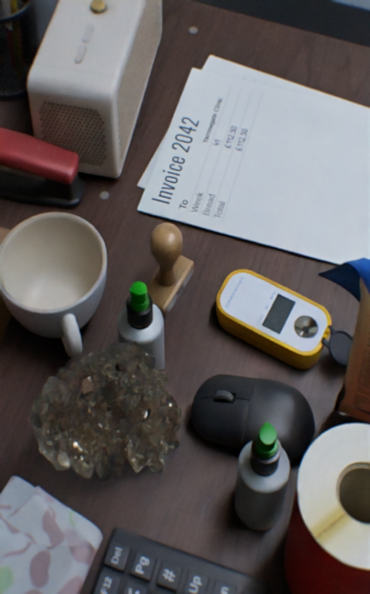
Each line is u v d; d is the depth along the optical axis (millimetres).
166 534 720
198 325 837
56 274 857
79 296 847
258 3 1202
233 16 1103
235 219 908
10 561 684
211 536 719
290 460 740
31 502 712
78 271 853
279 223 905
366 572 597
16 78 1031
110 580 678
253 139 974
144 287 737
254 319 814
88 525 711
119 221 911
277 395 749
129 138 962
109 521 726
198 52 1064
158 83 1032
